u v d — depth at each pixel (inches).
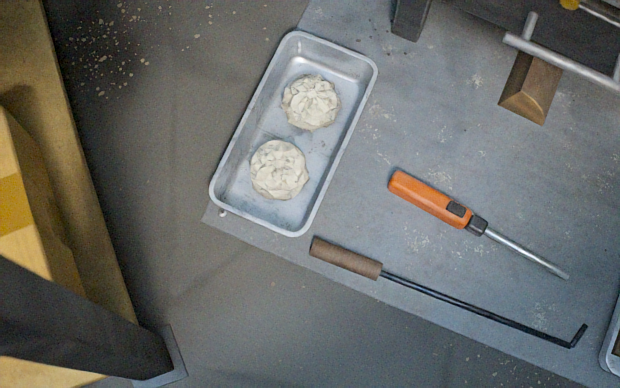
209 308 33.47
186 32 37.18
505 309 33.35
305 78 34.56
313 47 35.42
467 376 32.65
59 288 17.98
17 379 26.38
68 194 28.35
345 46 36.85
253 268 33.98
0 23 30.42
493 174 35.10
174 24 37.31
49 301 16.60
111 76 36.53
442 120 35.82
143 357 25.99
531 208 34.65
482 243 34.19
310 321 33.33
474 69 36.57
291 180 33.12
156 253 34.14
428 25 37.21
